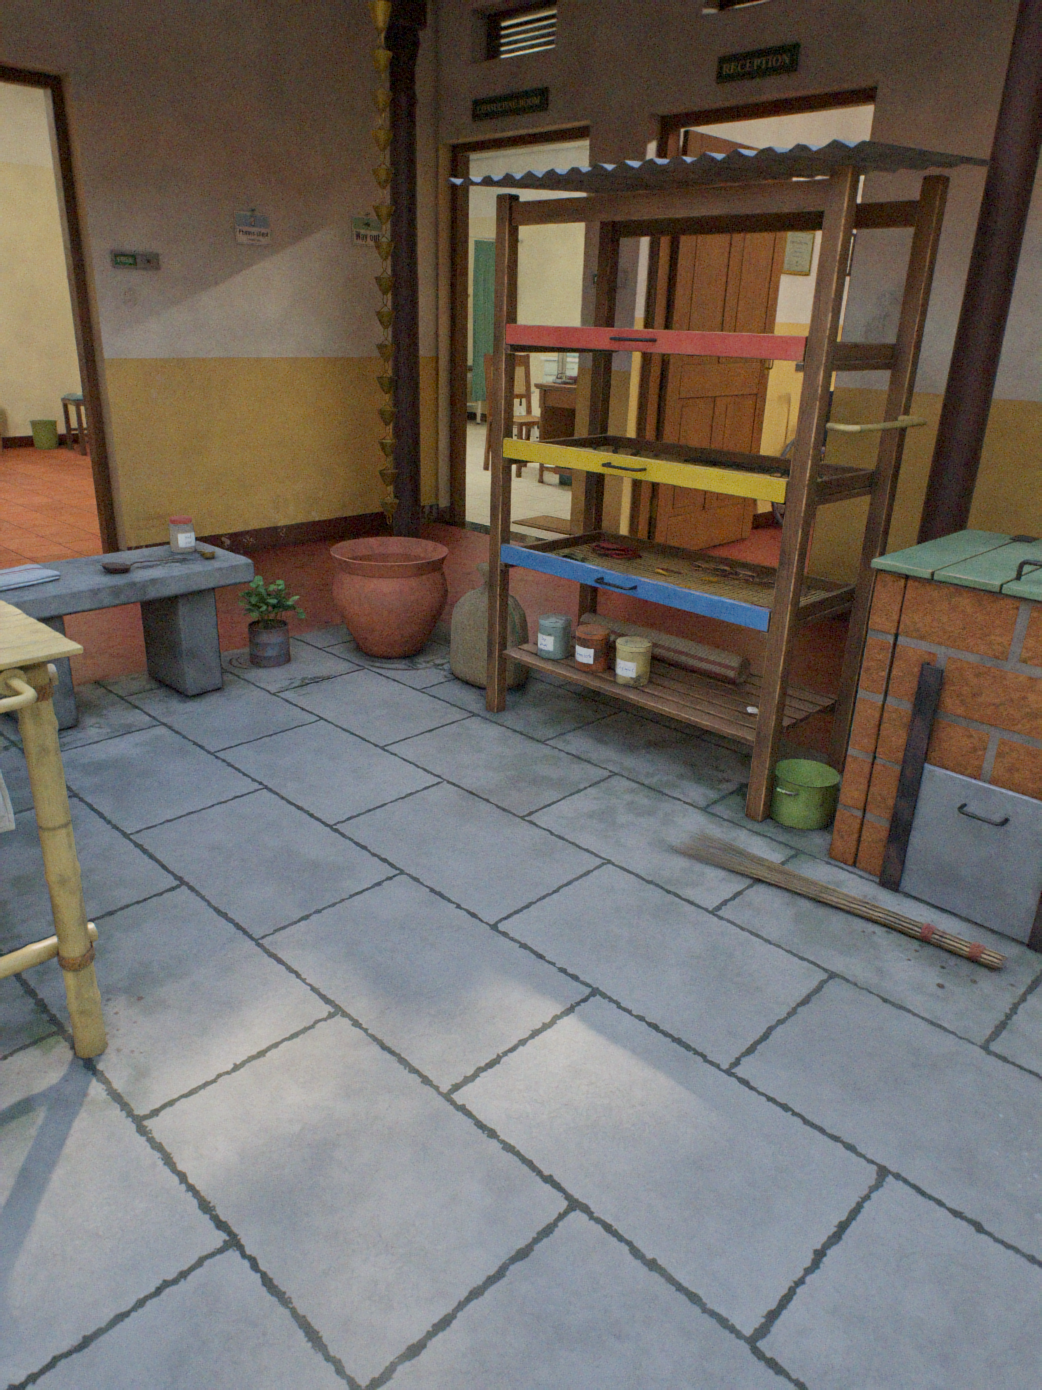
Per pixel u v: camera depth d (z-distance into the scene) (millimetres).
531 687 3480
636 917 2160
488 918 2139
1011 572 2063
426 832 2485
